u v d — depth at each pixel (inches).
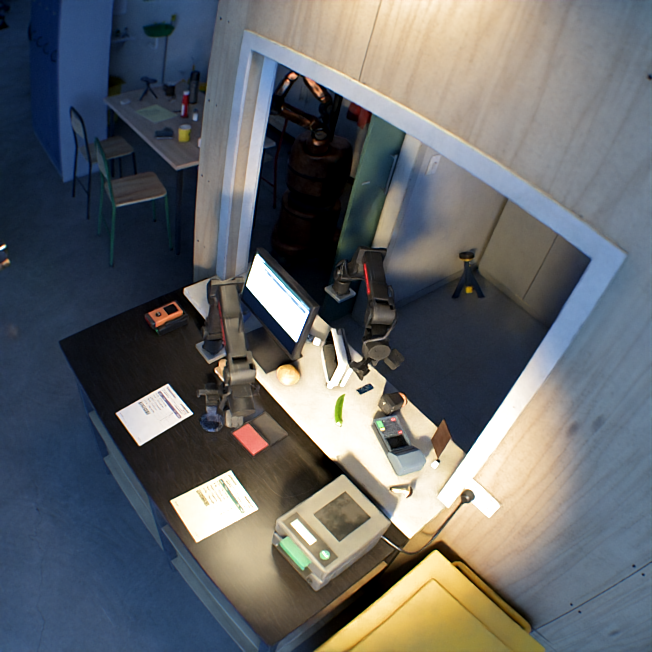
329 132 111.39
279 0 46.12
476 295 155.56
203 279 80.16
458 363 134.07
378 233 117.19
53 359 103.00
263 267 63.64
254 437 63.00
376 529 52.32
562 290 144.11
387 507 58.11
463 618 54.16
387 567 75.55
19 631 63.15
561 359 41.69
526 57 32.75
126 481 83.94
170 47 186.06
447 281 155.17
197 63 202.14
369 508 53.83
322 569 47.92
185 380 66.56
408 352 132.36
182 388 65.59
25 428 89.80
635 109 29.14
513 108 35.45
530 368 43.79
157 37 170.57
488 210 143.17
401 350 132.24
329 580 52.15
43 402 95.20
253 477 59.85
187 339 71.28
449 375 130.42
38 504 80.54
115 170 157.78
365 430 64.74
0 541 72.64
